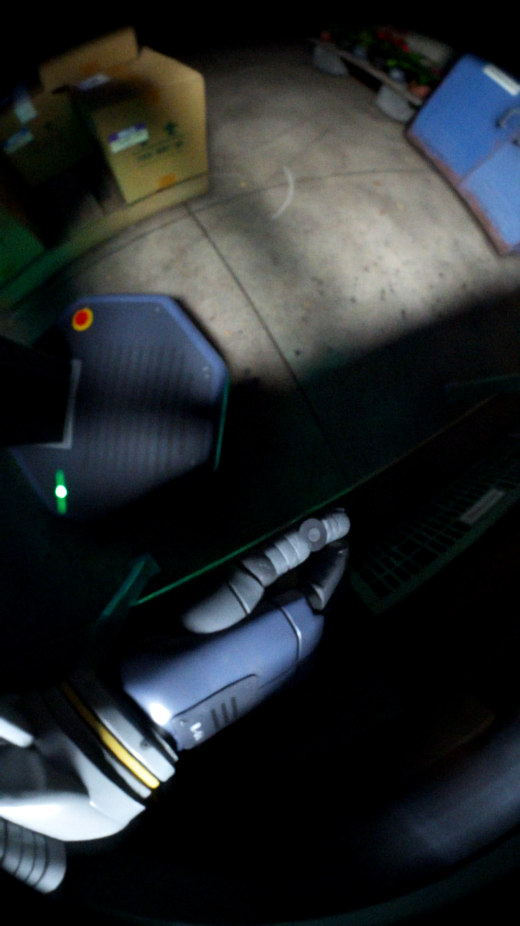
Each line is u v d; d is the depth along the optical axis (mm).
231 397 801
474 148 479
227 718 102
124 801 51
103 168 528
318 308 792
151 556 832
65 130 338
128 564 824
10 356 307
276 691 120
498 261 827
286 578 598
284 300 779
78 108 245
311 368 813
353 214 753
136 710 81
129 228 687
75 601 825
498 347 872
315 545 150
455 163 616
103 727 68
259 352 793
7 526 767
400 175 736
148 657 95
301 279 774
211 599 118
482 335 858
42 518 780
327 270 777
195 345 539
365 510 628
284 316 785
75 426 531
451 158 608
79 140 412
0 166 278
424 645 677
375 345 823
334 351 813
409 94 457
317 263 771
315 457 847
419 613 606
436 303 825
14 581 791
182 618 113
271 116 640
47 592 810
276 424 824
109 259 698
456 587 582
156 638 104
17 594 797
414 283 808
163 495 570
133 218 655
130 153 389
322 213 745
